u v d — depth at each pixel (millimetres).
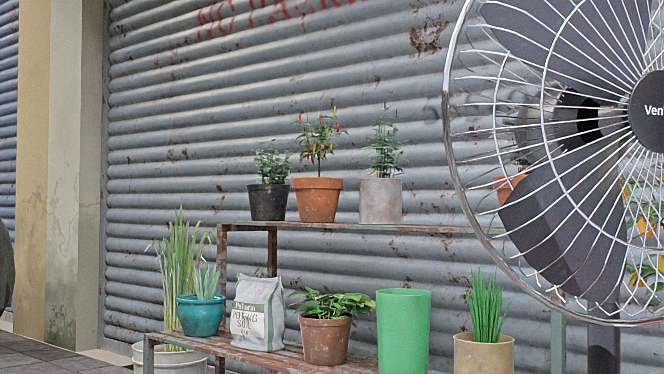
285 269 2693
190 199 3115
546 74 690
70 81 3664
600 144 669
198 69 3097
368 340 2385
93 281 3624
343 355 1719
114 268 3575
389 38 2357
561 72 692
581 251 683
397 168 2019
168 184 3236
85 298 3591
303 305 1768
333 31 2532
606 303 715
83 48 3597
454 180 634
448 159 634
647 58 1768
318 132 2182
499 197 1679
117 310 3541
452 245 2156
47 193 3819
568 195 628
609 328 714
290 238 2659
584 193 677
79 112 3588
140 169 3407
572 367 1881
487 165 2091
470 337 1500
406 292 1618
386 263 2335
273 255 2463
